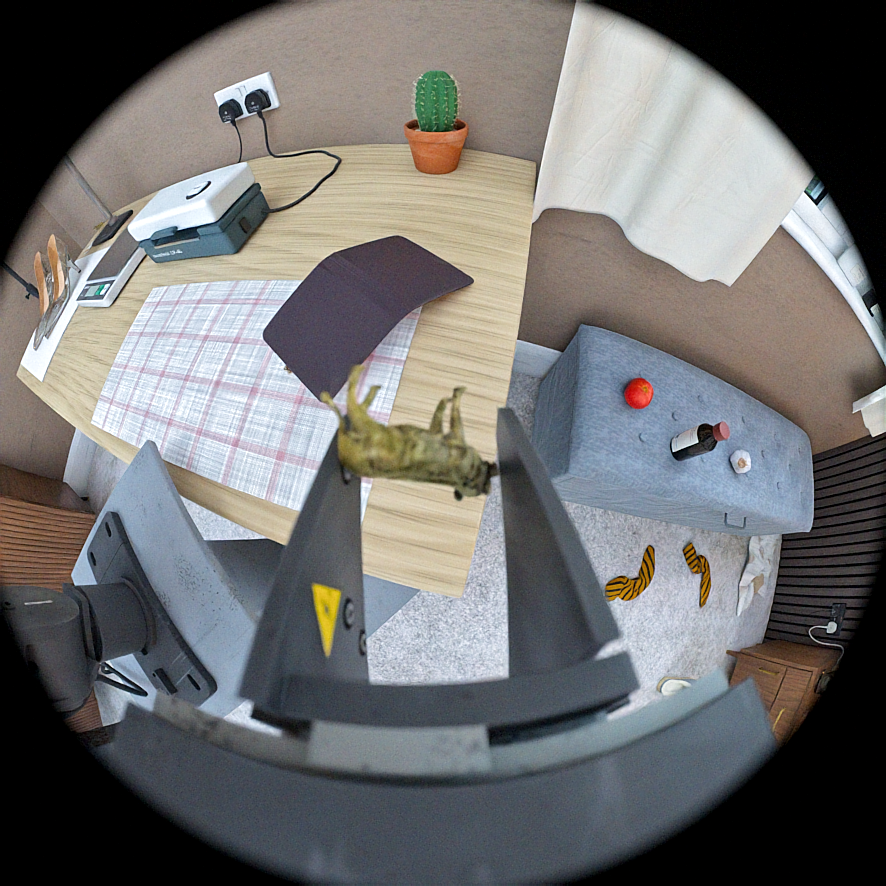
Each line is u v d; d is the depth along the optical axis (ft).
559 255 1.866
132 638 0.409
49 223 1.119
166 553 0.578
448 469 0.255
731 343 1.834
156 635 0.485
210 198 0.714
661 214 0.957
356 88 0.911
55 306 0.975
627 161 0.908
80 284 1.120
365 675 0.238
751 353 1.783
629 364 1.959
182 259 1.034
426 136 0.887
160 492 0.620
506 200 1.058
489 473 0.288
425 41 0.611
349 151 1.235
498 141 1.166
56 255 0.877
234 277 0.963
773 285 1.105
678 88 0.392
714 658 2.444
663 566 2.893
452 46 0.630
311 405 0.804
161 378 0.845
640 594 2.822
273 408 0.804
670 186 0.802
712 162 0.567
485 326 0.871
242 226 0.933
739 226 0.729
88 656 0.268
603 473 1.797
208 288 0.949
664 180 0.806
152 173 1.253
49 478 2.278
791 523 1.615
